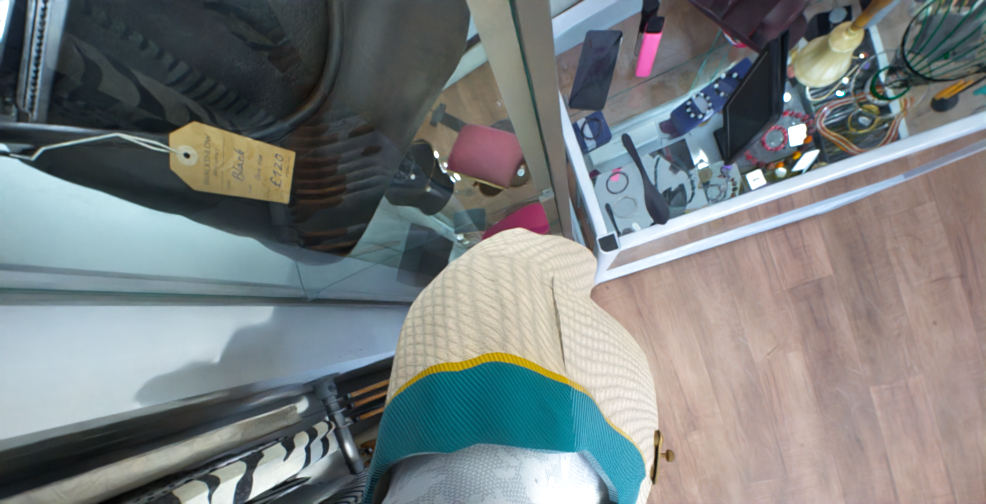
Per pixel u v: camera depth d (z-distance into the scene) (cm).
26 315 22.0
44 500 18.9
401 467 16.4
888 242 106.5
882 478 117.0
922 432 110.7
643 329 140.2
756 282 122.9
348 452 67.7
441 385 15.4
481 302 16.6
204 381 32.6
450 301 16.9
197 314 34.0
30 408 20.8
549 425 14.2
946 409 107.2
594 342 18.3
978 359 102.2
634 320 140.9
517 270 16.9
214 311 35.9
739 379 130.0
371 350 61.7
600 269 84.3
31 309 22.3
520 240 21.4
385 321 69.5
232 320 37.7
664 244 101.7
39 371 21.8
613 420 18.6
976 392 103.6
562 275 19.4
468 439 14.3
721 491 138.4
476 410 14.7
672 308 135.0
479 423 14.4
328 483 44.0
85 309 25.3
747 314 125.7
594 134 78.1
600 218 59.8
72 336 24.0
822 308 116.5
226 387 34.6
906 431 112.4
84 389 23.8
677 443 142.0
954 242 100.1
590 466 19.1
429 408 15.2
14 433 19.8
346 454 67.7
